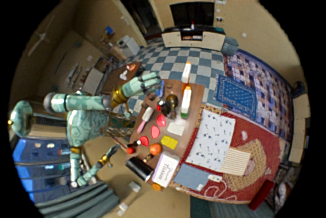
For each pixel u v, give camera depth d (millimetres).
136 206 369
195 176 561
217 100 943
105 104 187
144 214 303
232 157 452
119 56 2080
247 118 674
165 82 513
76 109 126
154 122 494
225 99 883
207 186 485
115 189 470
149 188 663
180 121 428
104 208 172
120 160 988
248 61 624
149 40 2025
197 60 1165
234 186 335
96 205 165
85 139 276
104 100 185
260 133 324
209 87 1022
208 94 1018
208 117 556
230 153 472
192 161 557
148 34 2260
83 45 1305
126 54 2031
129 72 1402
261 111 522
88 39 1251
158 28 2129
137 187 603
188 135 397
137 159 464
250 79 648
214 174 495
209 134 514
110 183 511
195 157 540
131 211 298
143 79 147
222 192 379
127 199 415
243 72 722
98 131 357
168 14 659
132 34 1413
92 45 1692
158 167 360
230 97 845
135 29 1210
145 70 1614
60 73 1015
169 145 416
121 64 2340
